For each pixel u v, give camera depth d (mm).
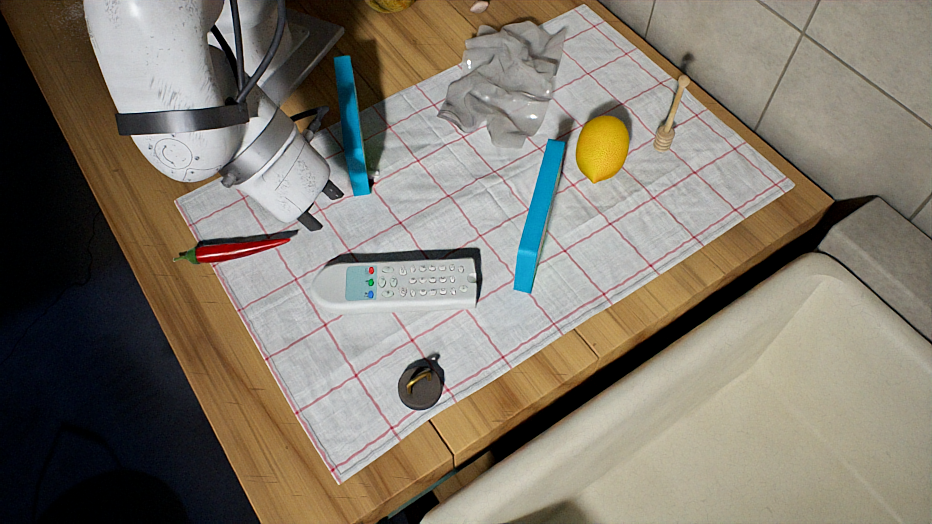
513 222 794
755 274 949
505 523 687
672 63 949
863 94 731
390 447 661
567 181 827
